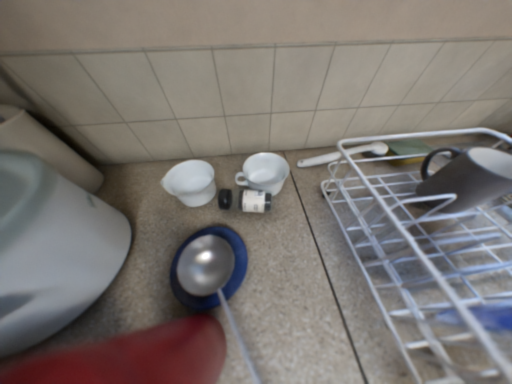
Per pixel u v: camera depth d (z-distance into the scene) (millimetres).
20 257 134
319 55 260
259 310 208
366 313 205
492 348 97
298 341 189
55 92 258
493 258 247
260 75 273
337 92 314
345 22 237
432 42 265
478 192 220
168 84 268
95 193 334
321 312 206
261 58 254
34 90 252
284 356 181
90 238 190
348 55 265
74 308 185
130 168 383
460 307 111
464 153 228
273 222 289
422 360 178
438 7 236
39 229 145
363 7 226
